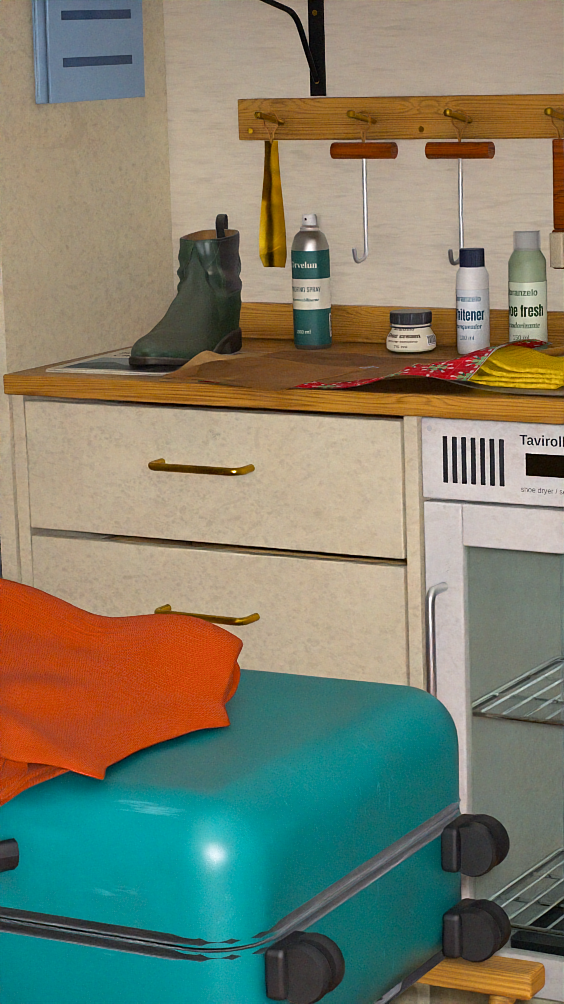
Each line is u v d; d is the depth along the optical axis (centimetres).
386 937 185.0
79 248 337.4
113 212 343.8
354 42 338.1
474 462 294.2
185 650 189.6
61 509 324.5
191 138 353.3
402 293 341.0
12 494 328.0
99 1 334.0
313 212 345.7
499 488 293.3
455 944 193.6
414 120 333.7
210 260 329.2
